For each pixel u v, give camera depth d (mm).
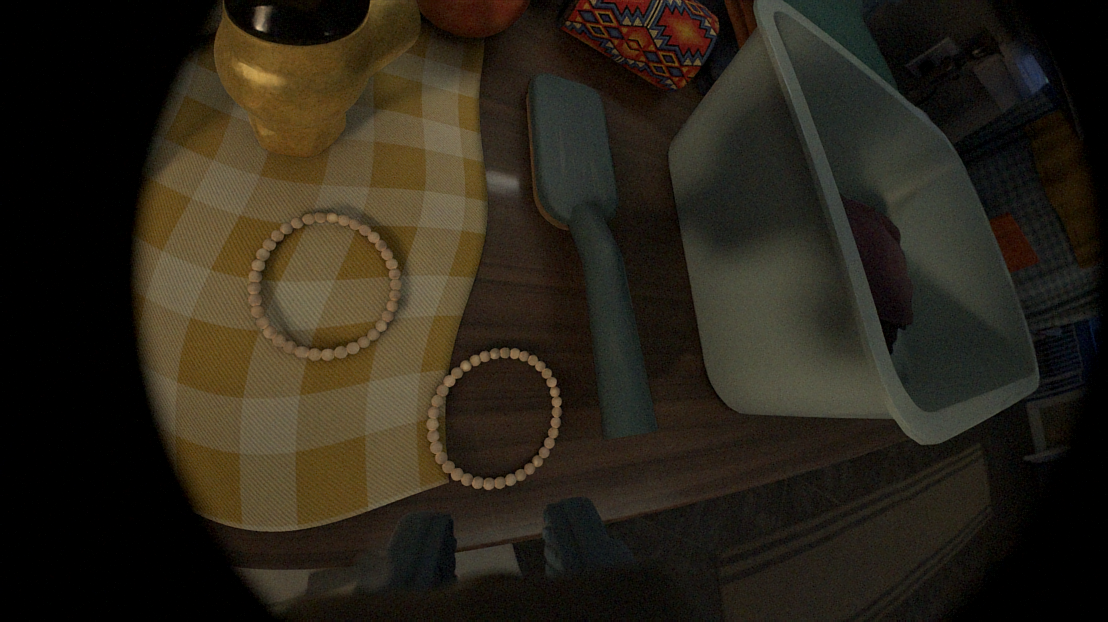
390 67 238
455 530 177
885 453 2156
